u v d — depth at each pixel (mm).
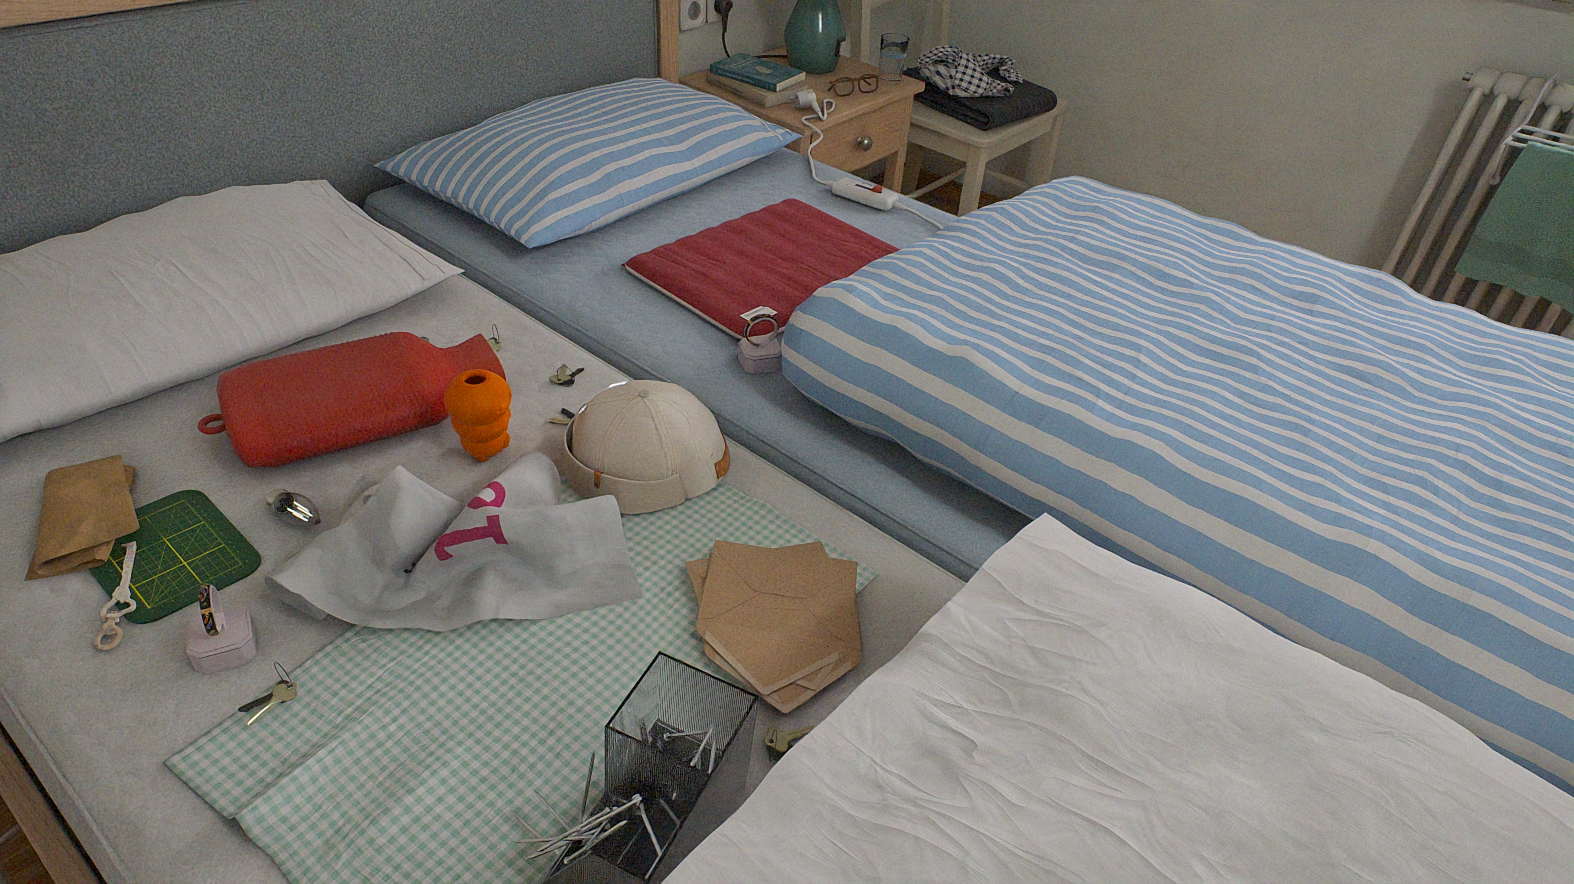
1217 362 1240
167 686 976
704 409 1241
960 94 2550
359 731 934
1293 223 2619
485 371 1217
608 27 2110
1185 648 804
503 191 1682
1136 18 2659
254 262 1411
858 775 696
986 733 722
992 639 797
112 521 1112
